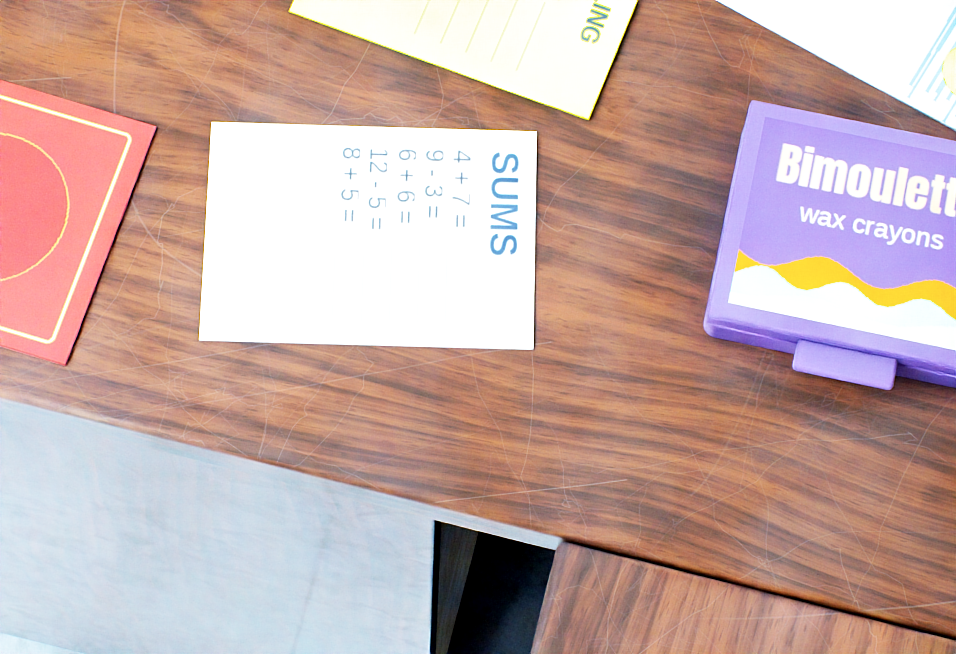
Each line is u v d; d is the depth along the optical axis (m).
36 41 1.172
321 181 1.151
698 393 1.126
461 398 1.122
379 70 1.171
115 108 1.162
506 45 1.174
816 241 1.117
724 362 1.131
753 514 1.109
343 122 1.163
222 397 1.120
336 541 1.307
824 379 1.129
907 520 1.110
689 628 1.092
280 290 1.135
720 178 1.158
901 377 1.130
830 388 1.128
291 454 1.113
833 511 1.110
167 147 1.157
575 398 1.124
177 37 1.174
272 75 1.169
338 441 1.115
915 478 1.116
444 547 1.379
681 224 1.151
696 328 1.135
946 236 1.119
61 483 1.338
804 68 1.176
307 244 1.142
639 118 1.167
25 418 1.226
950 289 1.112
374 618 1.465
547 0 1.181
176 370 1.124
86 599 1.634
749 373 1.129
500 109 1.167
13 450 1.295
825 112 1.170
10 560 1.574
